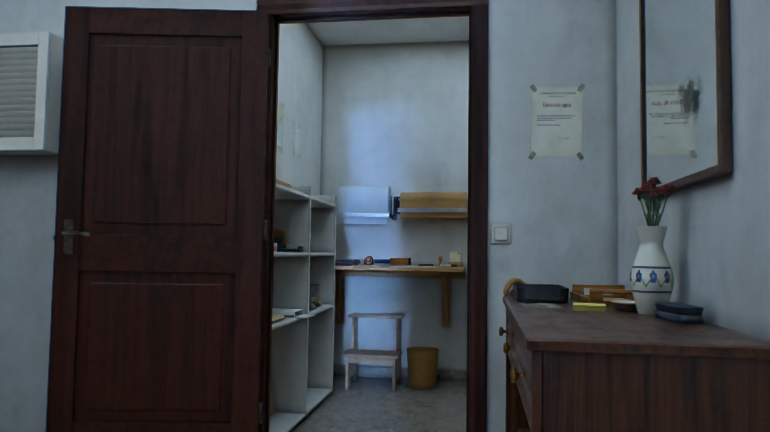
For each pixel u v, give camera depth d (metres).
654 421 1.168
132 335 2.688
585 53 2.639
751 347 1.140
